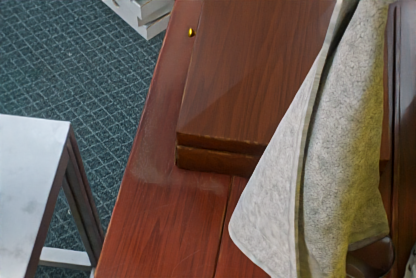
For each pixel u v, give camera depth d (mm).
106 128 1980
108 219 1806
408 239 800
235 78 828
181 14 1010
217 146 791
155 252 783
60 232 1780
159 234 797
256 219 604
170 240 793
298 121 485
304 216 531
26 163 1064
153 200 824
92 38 2188
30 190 1035
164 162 856
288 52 855
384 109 806
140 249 785
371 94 430
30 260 974
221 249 787
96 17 2244
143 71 2111
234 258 781
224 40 864
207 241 793
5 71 2099
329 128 459
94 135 1964
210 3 903
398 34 987
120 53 2153
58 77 2089
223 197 828
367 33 402
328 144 467
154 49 2166
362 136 456
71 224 1794
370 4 389
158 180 840
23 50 2152
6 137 1092
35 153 1075
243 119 791
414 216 819
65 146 1095
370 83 422
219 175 847
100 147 1940
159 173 846
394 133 883
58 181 1083
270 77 830
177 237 795
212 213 815
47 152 1077
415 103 921
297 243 547
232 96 811
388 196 834
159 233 798
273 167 548
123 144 1948
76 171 1186
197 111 796
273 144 552
